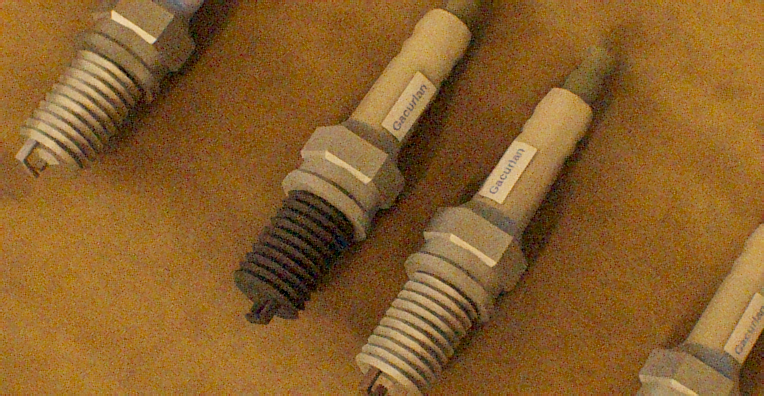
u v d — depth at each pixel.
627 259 0.359
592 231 0.360
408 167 0.361
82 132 0.344
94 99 0.345
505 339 0.354
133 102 0.349
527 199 0.348
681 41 0.369
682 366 0.338
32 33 0.363
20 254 0.353
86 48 0.350
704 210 0.362
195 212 0.356
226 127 0.360
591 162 0.363
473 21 0.362
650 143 0.364
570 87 0.357
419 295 0.340
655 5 0.370
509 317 0.355
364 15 0.367
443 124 0.363
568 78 0.359
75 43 0.351
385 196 0.348
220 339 0.351
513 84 0.365
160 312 0.352
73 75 0.347
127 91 0.347
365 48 0.365
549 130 0.352
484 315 0.345
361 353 0.339
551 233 0.359
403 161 0.361
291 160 0.360
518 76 0.366
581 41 0.368
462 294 0.341
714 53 0.369
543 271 0.357
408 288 0.344
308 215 0.342
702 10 0.371
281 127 0.361
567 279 0.357
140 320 0.351
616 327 0.356
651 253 0.359
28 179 0.356
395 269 0.356
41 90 0.360
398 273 0.356
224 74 0.363
